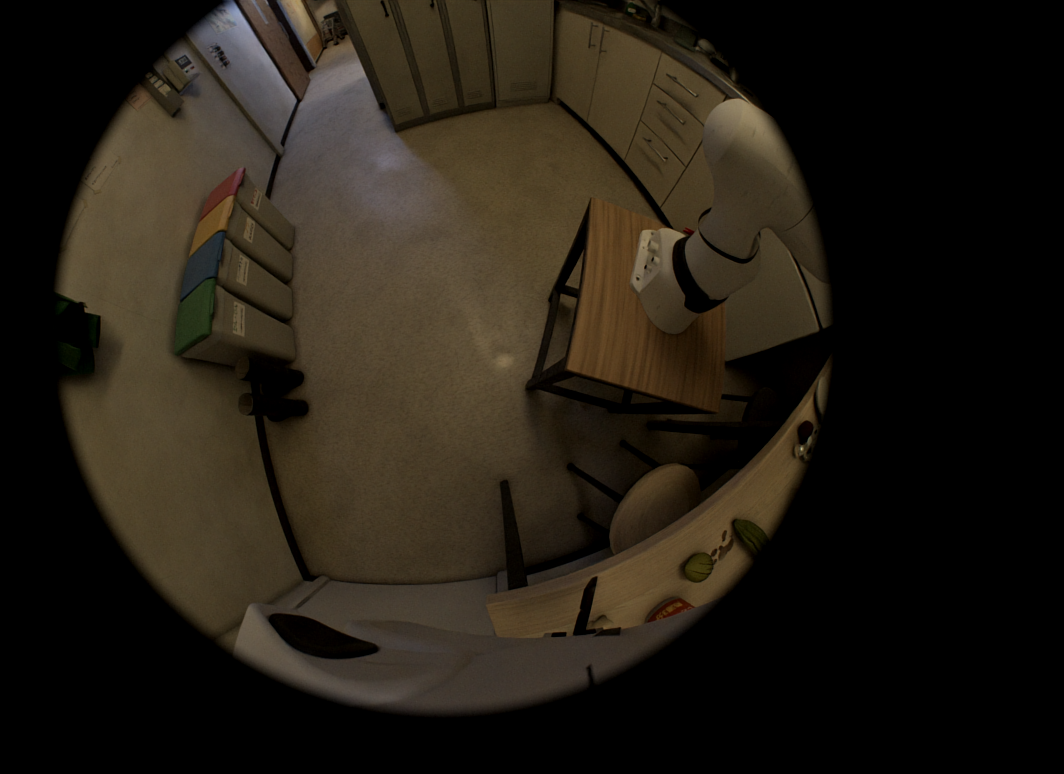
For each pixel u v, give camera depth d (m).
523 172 1.224
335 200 1.394
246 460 0.883
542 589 0.206
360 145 1.530
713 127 0.109
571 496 0.803
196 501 0.531
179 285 0.751
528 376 0.964
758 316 0.516
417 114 1.390
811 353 0.380
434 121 1.478
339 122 1.723
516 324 1.024
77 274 0.247
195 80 0.622
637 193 1.087
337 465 0.986
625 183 1.115
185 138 0.697
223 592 0.384
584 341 0.409
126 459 0.329
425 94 1.249
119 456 0.307
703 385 0.335
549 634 0.077
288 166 1.660
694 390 0.338
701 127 0.470
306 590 0.674
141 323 0.531
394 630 0.068
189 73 0.496
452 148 1.357
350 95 1.902
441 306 1.096
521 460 0.883
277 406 0.876
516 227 1.138
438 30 0.819
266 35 1.207
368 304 1.157
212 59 0.665
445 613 0.549
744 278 0.180
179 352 0.647
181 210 0.756
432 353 1.050
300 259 1.314
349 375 1.084
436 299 1.107
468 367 1.012
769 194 0.090
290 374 1.032
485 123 1.394
